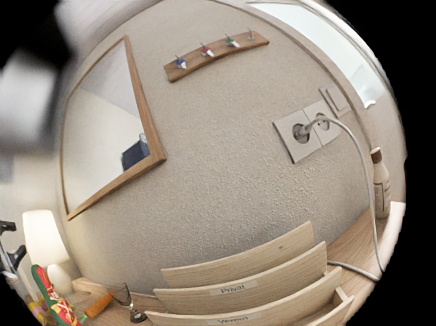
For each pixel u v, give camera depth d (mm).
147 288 291
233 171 246
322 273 83
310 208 190
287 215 206
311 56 179
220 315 88
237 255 164
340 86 146
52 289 67
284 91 216
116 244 332
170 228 278
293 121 202
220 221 247
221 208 248
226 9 270
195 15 313
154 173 298
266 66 229
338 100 154
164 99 306
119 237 327
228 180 248
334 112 167
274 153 223
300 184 202
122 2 332
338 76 141
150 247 292
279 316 63
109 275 348
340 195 163
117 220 331
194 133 275
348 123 155
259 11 209
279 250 144
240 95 248
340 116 159
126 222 319
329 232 165
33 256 159
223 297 124
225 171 251
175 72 285
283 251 142
